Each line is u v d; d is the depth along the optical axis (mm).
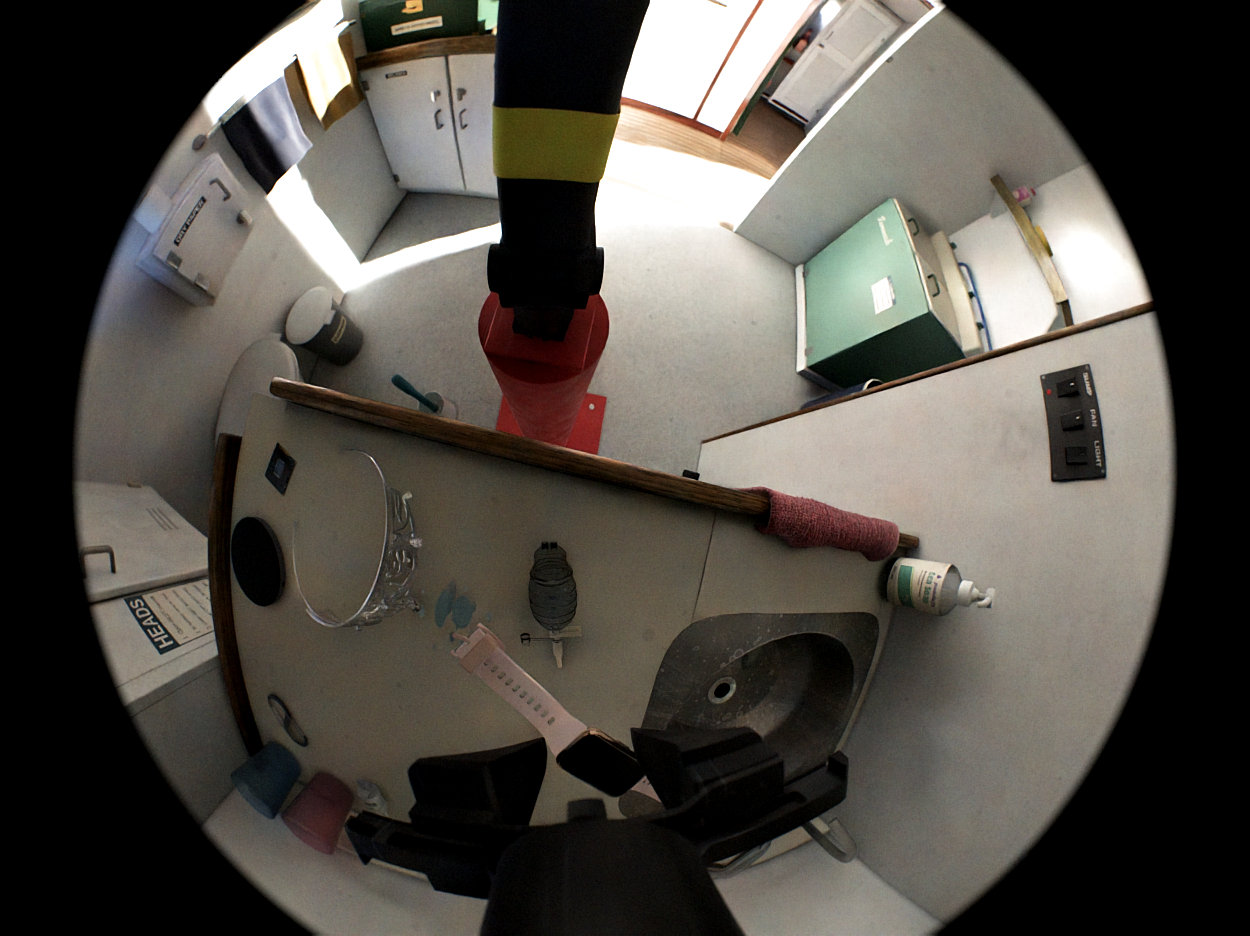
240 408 428
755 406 1316
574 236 149
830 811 271
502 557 245
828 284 1210
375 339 958
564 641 251
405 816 180
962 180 461
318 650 189
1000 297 566
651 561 274
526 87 63
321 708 179
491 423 1058
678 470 1208
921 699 250
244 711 124
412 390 717
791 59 1177
